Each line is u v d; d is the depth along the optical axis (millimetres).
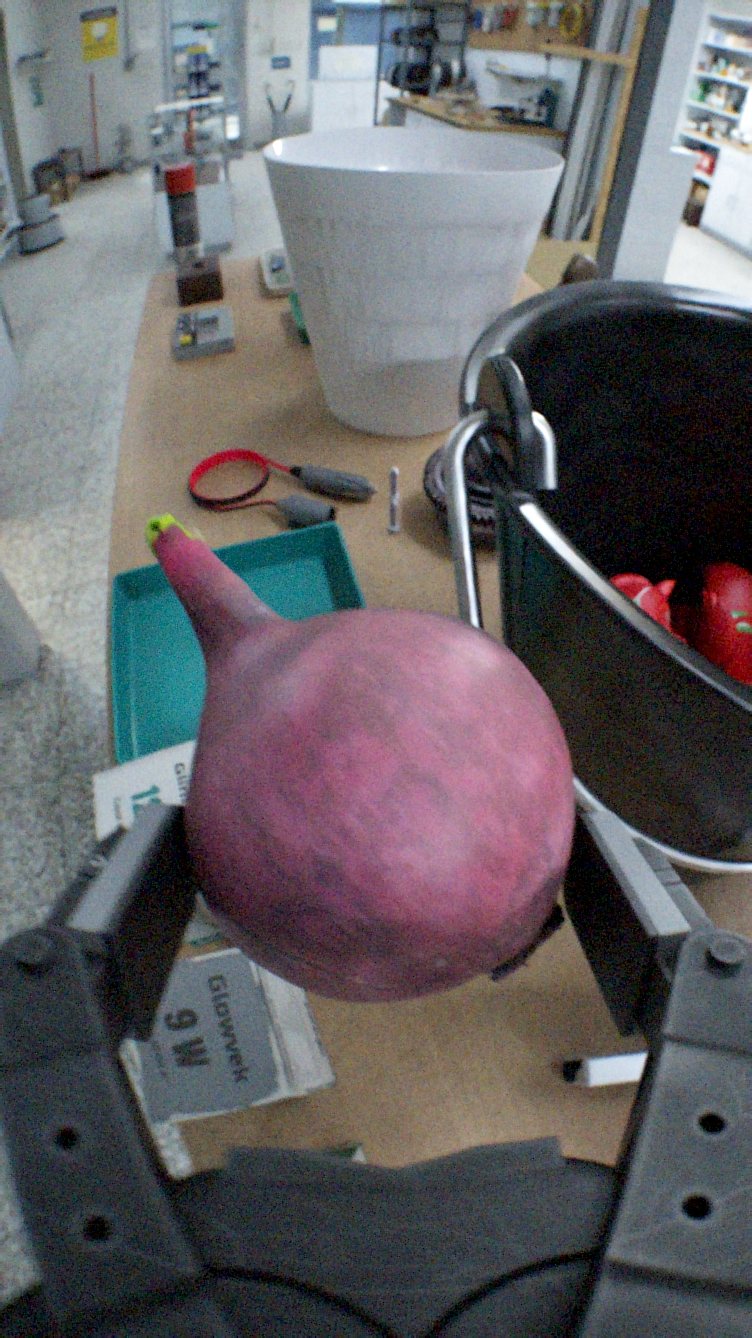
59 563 1511
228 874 75
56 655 1326
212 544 490
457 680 86
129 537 482
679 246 4271
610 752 221
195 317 720
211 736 86
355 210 397
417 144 554
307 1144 237
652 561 443
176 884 87
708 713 161
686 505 411
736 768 175
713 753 175
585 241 2883
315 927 73
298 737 77
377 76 3993
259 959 81
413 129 541
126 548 473
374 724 78
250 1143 231
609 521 405
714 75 4039
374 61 5053
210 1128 231
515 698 91
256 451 576
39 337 2360
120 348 2313
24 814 1059
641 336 318
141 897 71
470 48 3405
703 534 425
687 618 428
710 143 4437
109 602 435
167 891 82
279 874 72
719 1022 59
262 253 902
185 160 5269
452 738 80
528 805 84
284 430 603
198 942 291
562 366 292
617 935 86
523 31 2741
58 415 1956
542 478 183
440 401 592
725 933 75
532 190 431
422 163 569
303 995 276
